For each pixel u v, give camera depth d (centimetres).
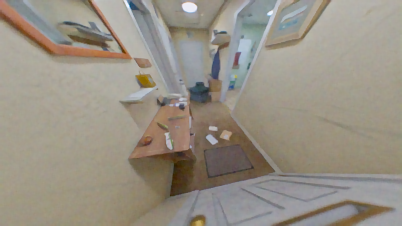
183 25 225.7
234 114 171.1
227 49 153.7
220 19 160.7
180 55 290.8
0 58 17.1
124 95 45.9
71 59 27.4
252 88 106.6
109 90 38.1
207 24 219.6
